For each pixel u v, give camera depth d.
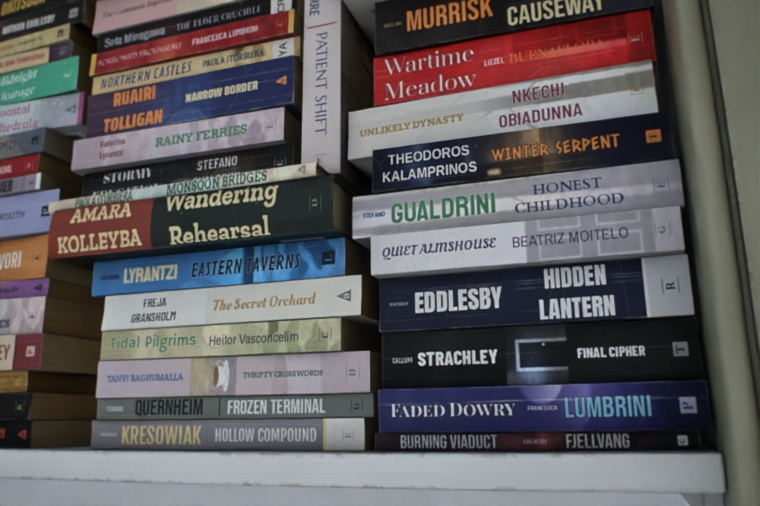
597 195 0.432
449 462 0.408
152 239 0.505
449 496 0.678
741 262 0.364
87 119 0.587
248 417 0.475
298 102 0.529
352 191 0.536
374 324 0.506
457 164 0.465
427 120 0.494
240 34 0.550
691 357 0.403
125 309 0.528
